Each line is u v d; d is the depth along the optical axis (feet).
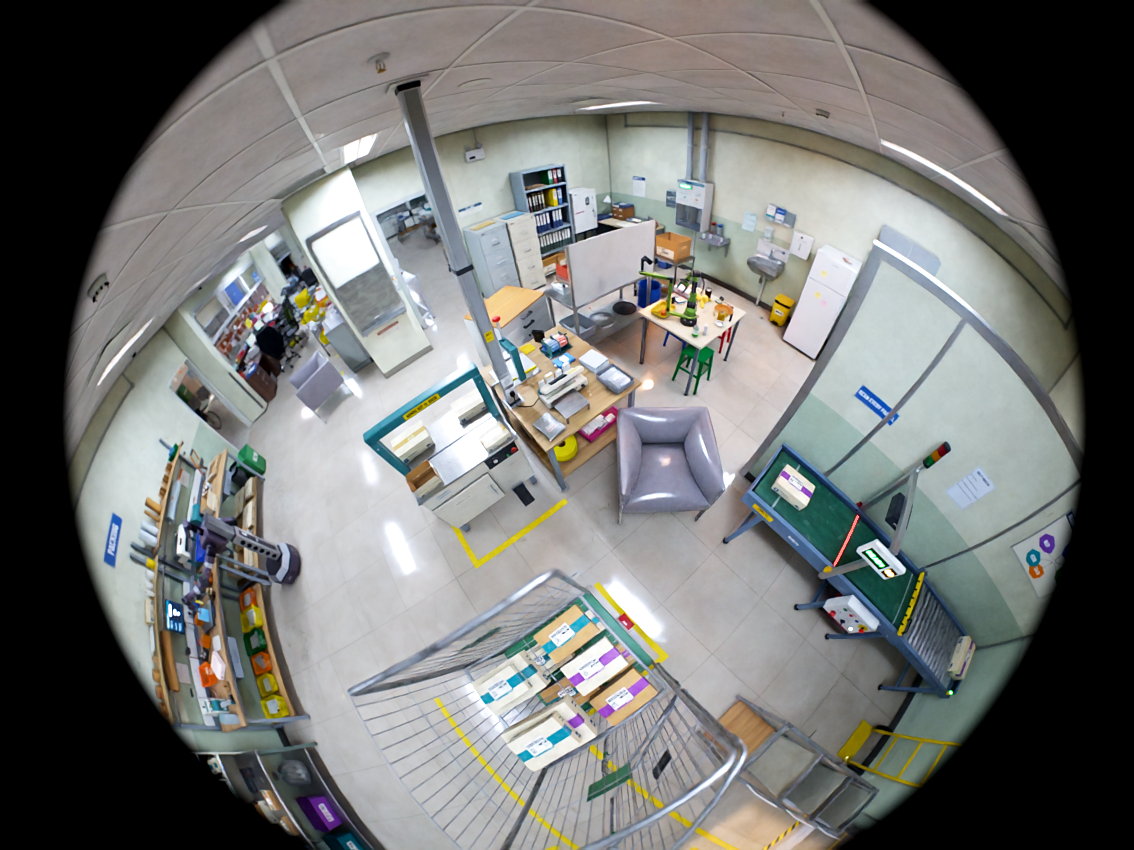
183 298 5.316
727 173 9.819
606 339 12.366
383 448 5.322
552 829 2.296
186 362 7.089
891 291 2.492
